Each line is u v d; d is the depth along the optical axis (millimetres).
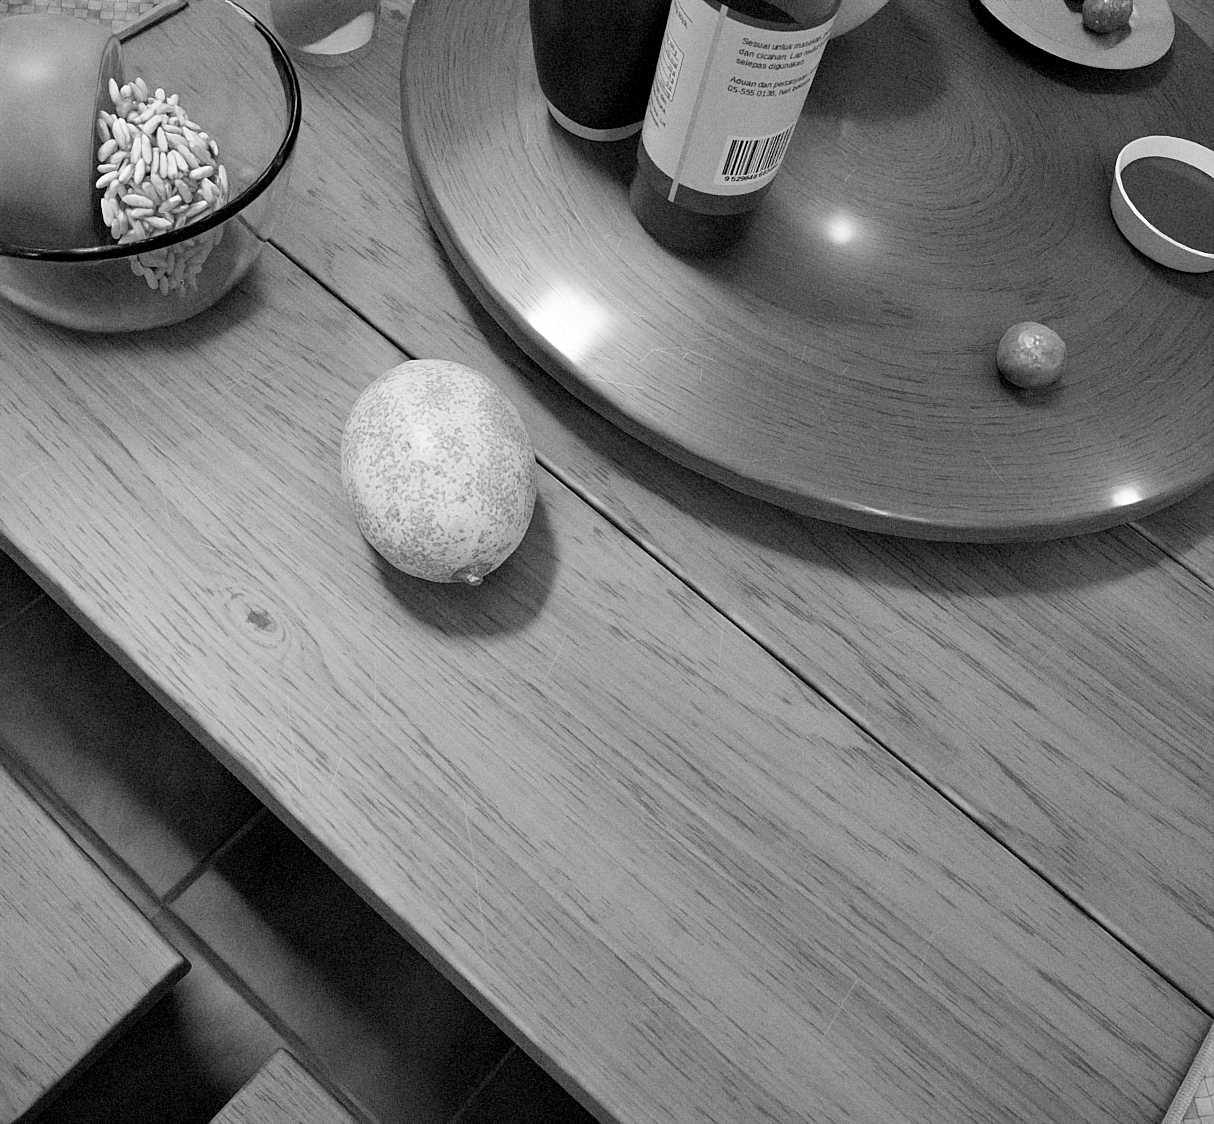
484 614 460
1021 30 618
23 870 669
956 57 618
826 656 477
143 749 1146
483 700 443
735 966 411
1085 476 493
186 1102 1006
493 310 492
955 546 515
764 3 458
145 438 471
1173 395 525
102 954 656
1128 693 494
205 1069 1021
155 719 1162
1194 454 510
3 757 1118
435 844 414
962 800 457
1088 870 452
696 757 446
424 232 548
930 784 461
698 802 438
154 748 1149
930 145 579
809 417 482
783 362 493
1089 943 437
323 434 486
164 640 432
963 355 514
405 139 529
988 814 456
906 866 440
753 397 482
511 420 435
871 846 441
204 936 1074
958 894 438
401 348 517
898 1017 412
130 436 470
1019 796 462
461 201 506
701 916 418
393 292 528
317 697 432
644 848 426
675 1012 400
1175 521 544
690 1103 387
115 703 1163
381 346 513
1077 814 462
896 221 547
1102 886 450
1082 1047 418
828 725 462
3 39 422
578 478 498
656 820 432
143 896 1081
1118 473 497
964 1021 415
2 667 1160
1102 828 461
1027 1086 408
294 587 451
